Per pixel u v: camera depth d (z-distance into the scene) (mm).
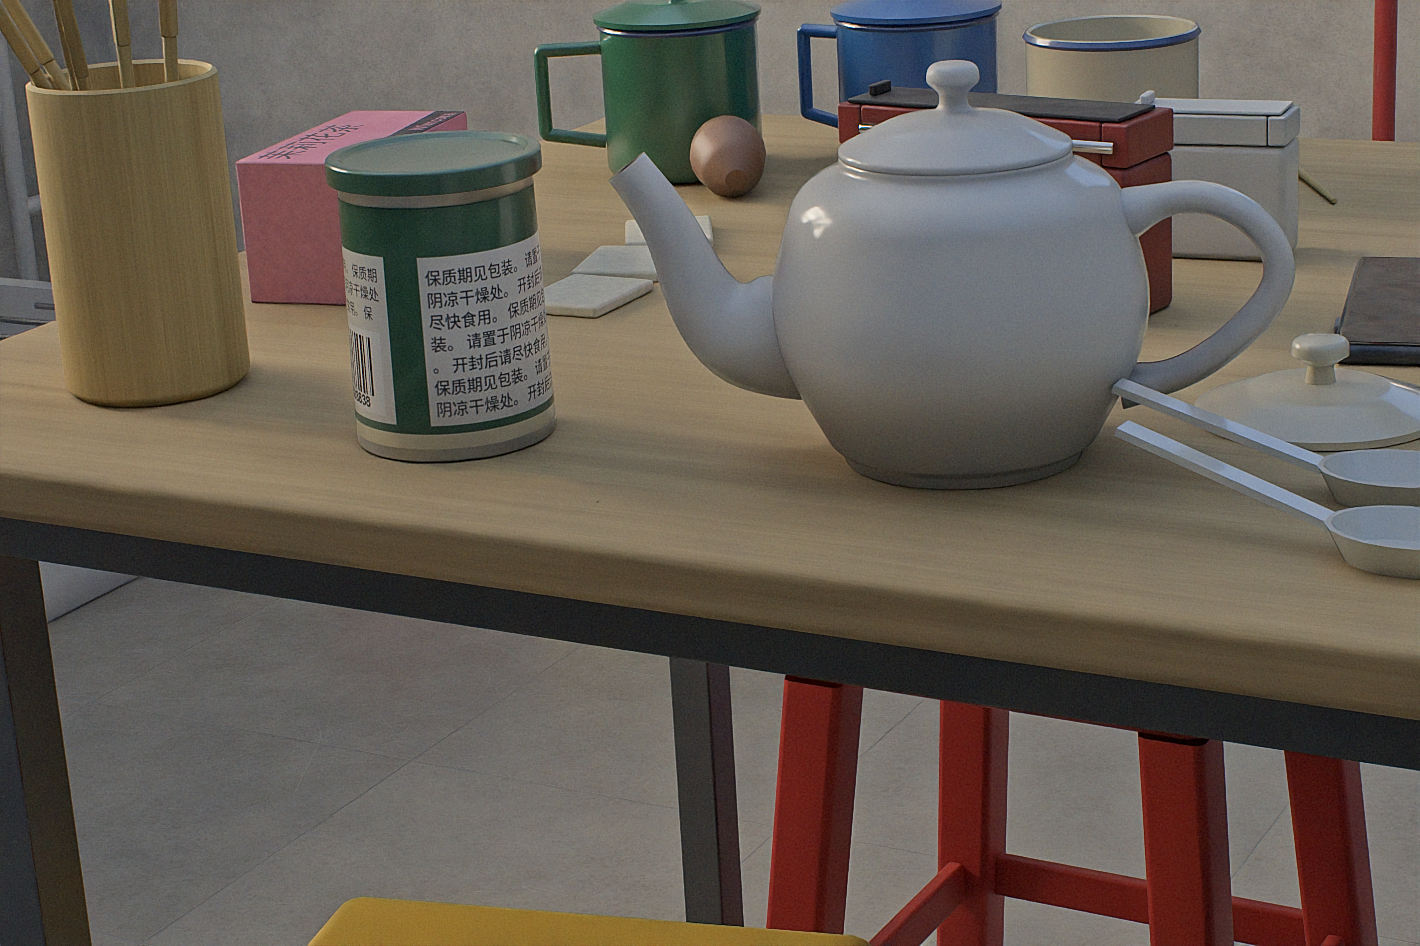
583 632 1040
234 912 2333
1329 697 841
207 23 3663
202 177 1140
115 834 2498
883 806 2464
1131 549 921
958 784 1888
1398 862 2302
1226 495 969
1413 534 903
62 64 3680
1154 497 971
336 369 1197
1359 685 835
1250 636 848
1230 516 947
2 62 3429
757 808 2475
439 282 1035
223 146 1156
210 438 1106
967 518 960
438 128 1365
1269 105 1279
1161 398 979
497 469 1045
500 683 2796
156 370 1148
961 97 987
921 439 972
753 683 2758
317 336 1253
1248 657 850
